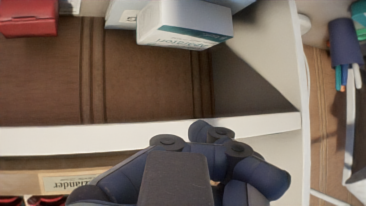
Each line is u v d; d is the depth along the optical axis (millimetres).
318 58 713
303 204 310
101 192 83
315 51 709
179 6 323
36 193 211
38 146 186
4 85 359
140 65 468
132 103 456
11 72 365
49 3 295
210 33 349
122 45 456
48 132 190
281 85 352
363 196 342
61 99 403
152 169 52
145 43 378
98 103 430
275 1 350
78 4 360
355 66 432
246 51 421
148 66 475
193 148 119
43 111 387
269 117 291
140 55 469
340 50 448
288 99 340
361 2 344
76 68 417
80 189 82
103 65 442
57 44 405
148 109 468
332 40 469
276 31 355
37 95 384
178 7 322
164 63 489
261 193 103
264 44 380
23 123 370
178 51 503
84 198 78
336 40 456
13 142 176
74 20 420
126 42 460
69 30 415
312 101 679
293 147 331
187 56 511
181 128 242
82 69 423
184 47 414
